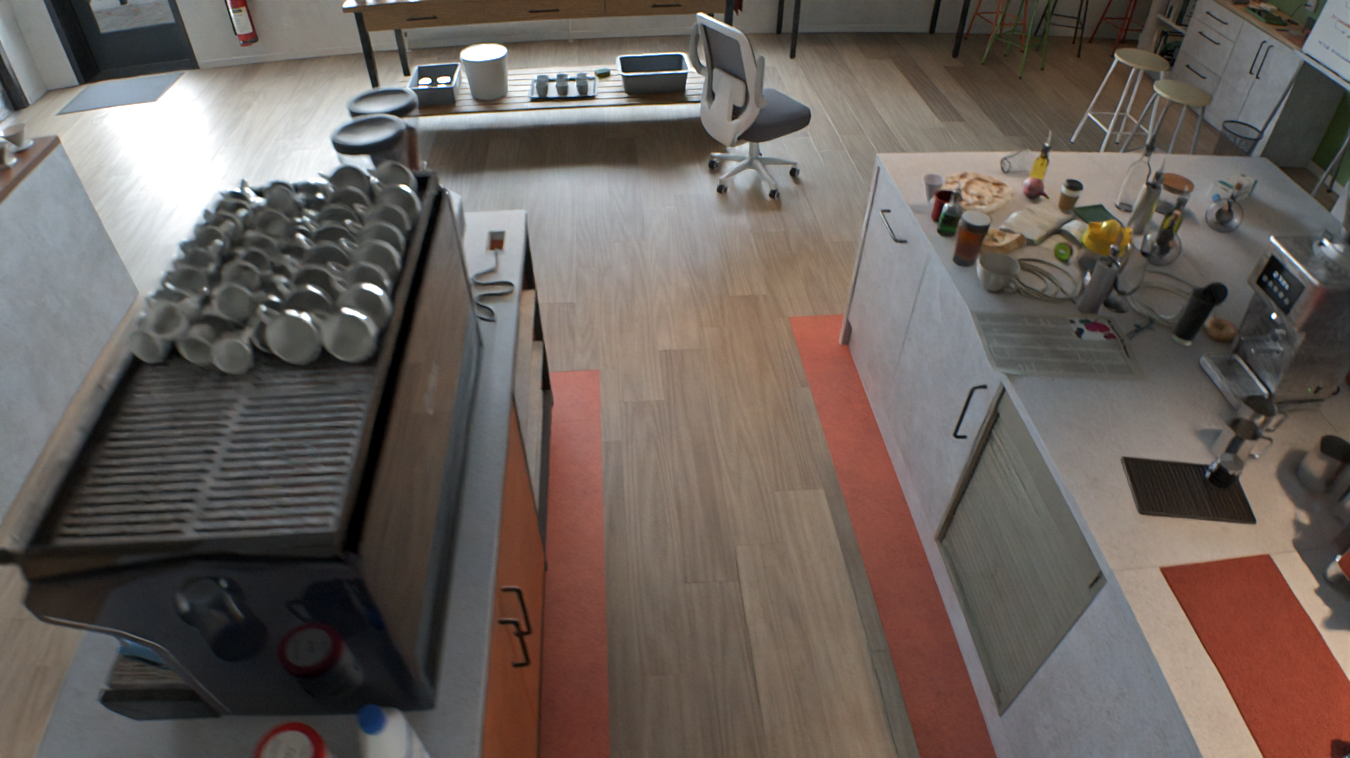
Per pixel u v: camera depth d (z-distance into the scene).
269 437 1.120
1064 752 1.727
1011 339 2.038
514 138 4.881
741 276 3.788
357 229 1.377
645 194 4.357
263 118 5.246
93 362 3.409
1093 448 1.761
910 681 2.313
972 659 2.298
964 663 2.348
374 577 1.026
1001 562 2.053
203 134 5.112
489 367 1.987
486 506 1.669
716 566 2.613
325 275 1.336
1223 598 1.466
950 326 2.273
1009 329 2.067
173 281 1.270
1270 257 1.679
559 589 2.558
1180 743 1.318
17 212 2.907
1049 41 6.171
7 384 2.843
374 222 1.367
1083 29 5.784
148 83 5.877
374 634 1.087
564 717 2.253
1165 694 1.356
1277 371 1.802
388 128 1.660
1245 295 2.183
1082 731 1.651
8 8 5.415
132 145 5.062
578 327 3.527
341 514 0.973
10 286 2.870
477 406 1.887
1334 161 3.959
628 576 2.590
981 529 2.167
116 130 5.263
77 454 1.075
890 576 2.575
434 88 4.621
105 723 1.320
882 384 2.903
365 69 5.815
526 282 2.708
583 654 2.393
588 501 2.816
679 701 2.283
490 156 4.714
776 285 3.732
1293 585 1.482
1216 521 1.603
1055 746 1.767
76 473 1.070
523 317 2.616
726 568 2.607
